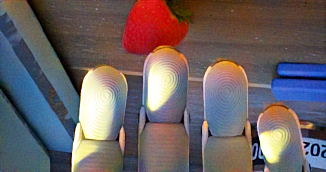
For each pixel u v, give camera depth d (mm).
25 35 371
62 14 403
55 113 443
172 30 355
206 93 276
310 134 476
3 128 403
